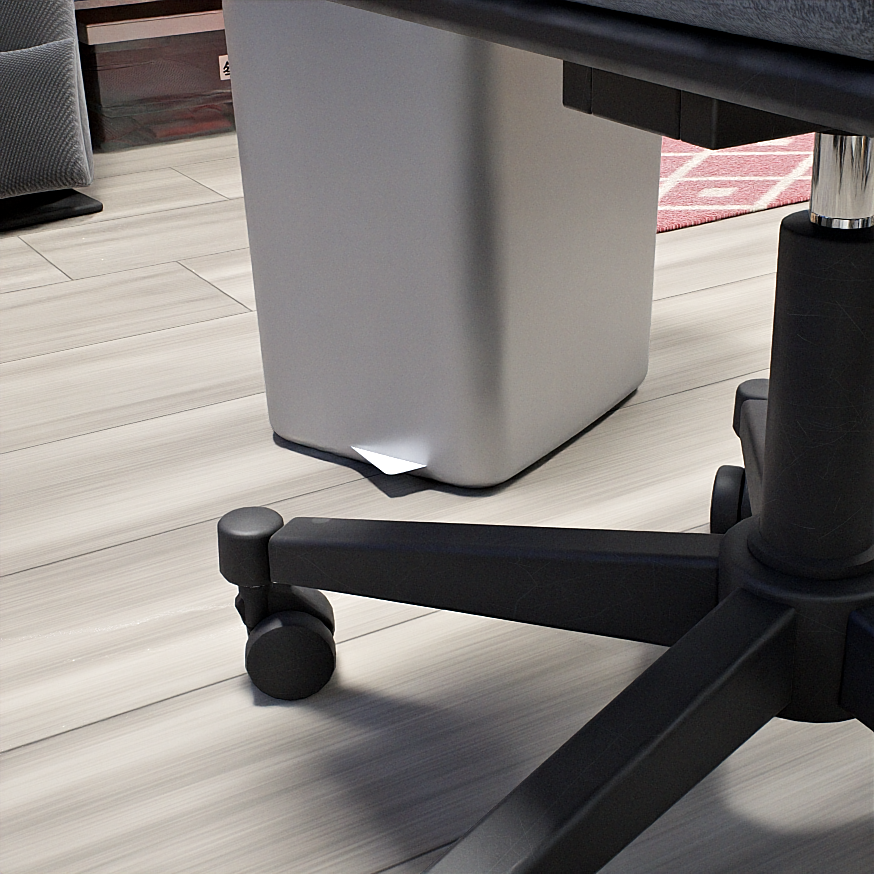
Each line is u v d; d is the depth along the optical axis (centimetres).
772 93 34.2
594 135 107.0
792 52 34.2
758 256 156.7
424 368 104.8
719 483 98.4
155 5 209.7
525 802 58.0
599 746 60.1
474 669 87.5
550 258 105.6
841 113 32.5
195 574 98.5
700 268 153.6
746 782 77.4
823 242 61.3
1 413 123.7
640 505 105.9
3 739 82.4
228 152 203.5
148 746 81.5
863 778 77.5
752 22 33.9
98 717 84.1
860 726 81.6
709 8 34.8
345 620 92.8
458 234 99.2
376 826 74.9
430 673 87.3
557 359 109.6
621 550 72.5
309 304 108.4
